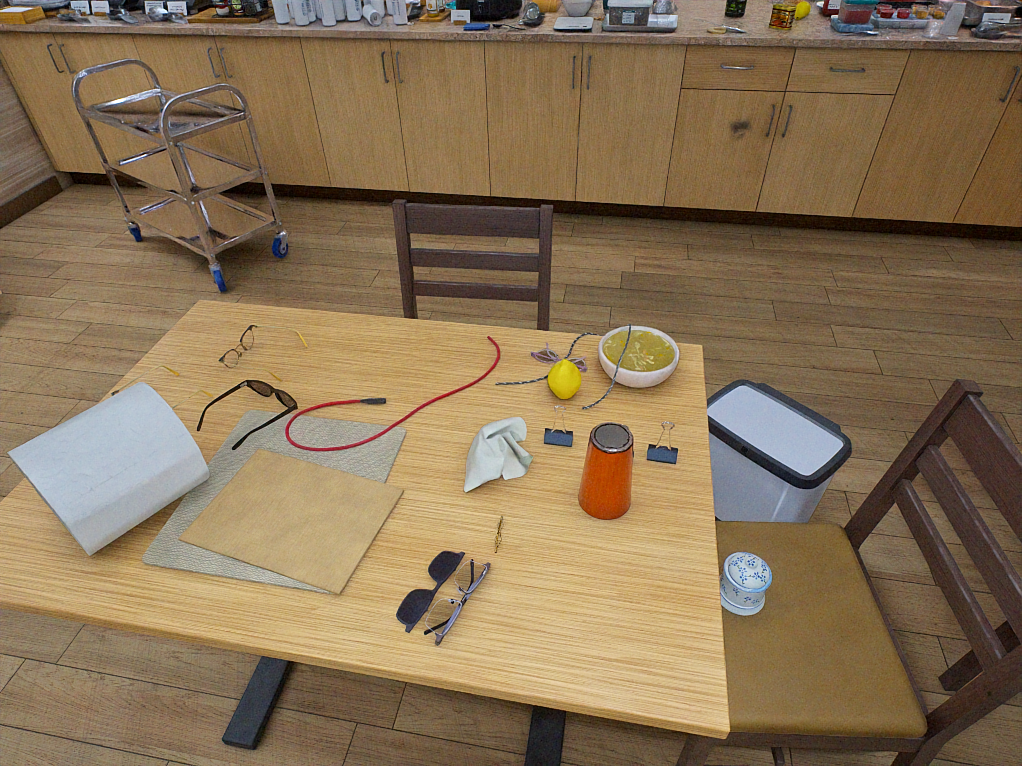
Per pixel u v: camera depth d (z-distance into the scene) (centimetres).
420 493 108.7
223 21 317.8
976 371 243.5
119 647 168.1
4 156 352.9
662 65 287.6
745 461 164.1
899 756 119.9
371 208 362.4
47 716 155.2
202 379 133.1
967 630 103.4
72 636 170.8
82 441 92.6
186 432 99.6
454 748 147.6
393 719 152.8
